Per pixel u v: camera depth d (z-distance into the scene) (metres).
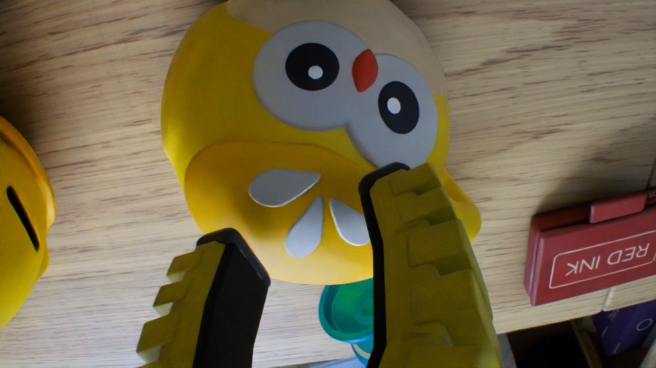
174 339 0.113
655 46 0.232
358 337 0.270
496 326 0.372
